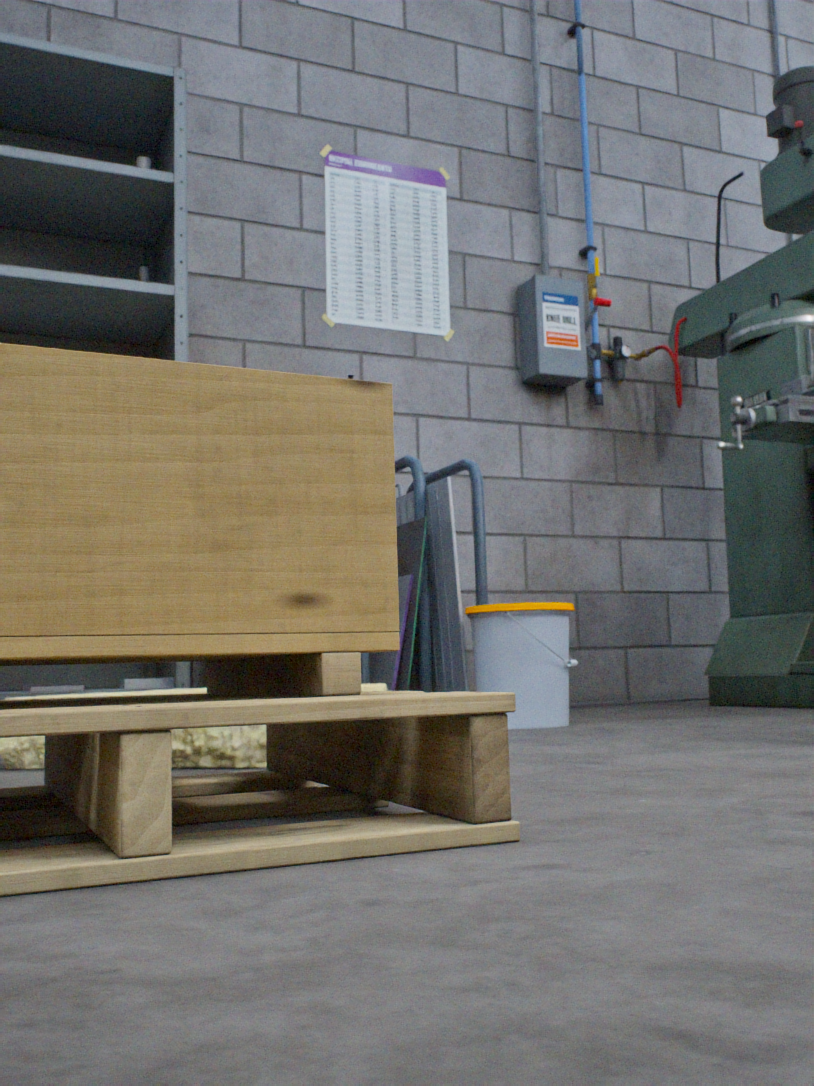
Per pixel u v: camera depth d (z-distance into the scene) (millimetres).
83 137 3213
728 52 4418
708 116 4327
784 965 504
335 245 3558
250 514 941
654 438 4012
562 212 3964
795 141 3453
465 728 888
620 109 4142
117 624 878
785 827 916
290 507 958
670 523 3993
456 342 3708
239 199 3439
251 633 928
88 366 893
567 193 3985
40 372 875
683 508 4026
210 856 778
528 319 3757
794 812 1004
